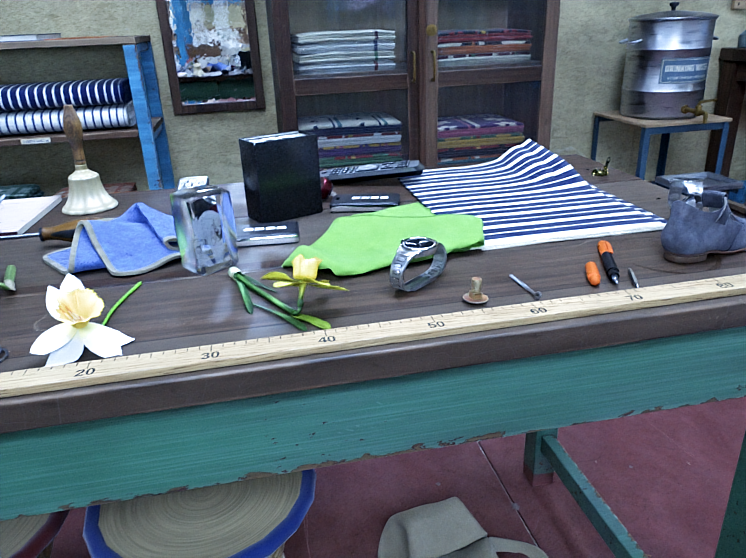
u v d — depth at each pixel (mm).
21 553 831
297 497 915
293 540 1305
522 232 770
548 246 732
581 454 1523
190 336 555
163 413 535
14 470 527
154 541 849
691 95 2305
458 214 774
